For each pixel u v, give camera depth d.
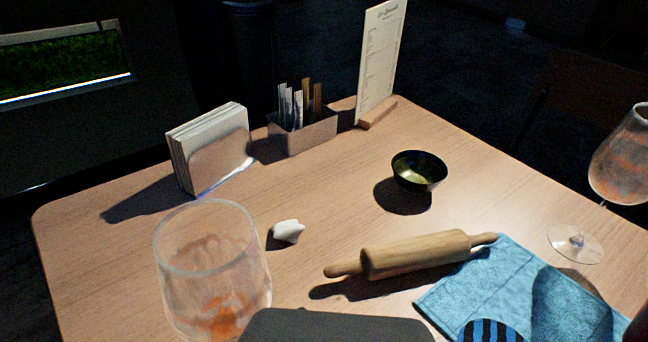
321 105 0.694
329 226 0.525
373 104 0.745
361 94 0.683
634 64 3.091
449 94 2.505
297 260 0.478
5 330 1.147
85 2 1.368
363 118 0.718
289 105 0.621
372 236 0.515
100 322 0.402
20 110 1.420
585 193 1.785
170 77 1.720
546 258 0.500
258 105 2.030
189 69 2.343
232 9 1.703
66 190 1.572
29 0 1.265
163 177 0.587
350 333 0.058
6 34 1.354
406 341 0.056
